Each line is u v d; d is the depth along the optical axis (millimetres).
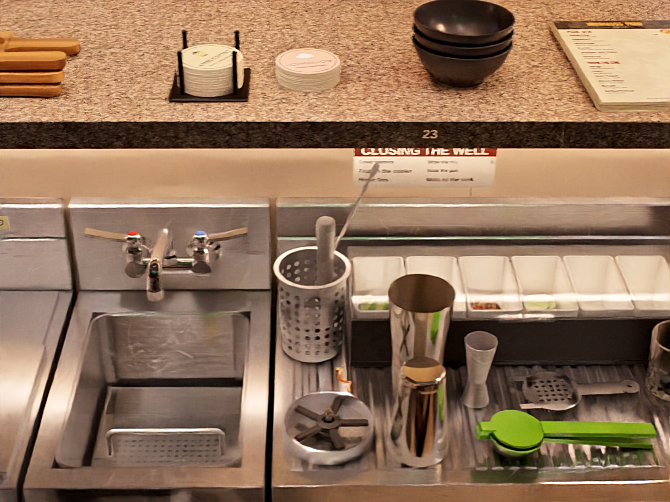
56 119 1621
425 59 1699
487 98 1702
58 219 1721
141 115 1636
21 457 1472
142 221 1728
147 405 1829
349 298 1644
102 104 1665
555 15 2002
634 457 1488
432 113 1655
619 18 1996
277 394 1588
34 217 1718
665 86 1712
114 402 1823
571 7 2038
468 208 1731
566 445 1507
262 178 1725
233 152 1699
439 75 1709
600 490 1456
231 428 1813
